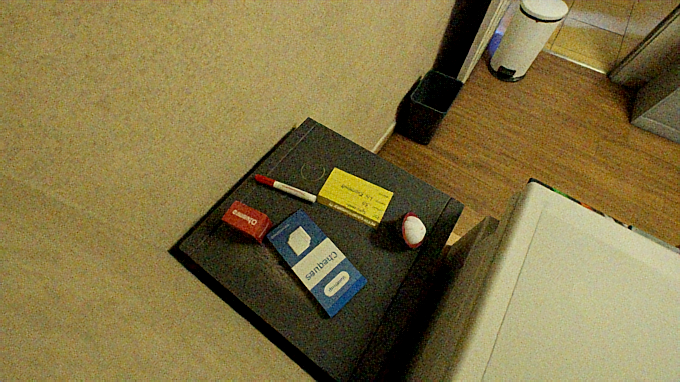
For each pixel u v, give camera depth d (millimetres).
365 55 831
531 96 1847
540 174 1550
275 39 492
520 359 314
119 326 174
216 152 512
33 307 135
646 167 1588
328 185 571
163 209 475
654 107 1615
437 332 436
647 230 1401
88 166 339
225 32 403
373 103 1118
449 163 1572
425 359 417
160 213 474
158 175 431
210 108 450
